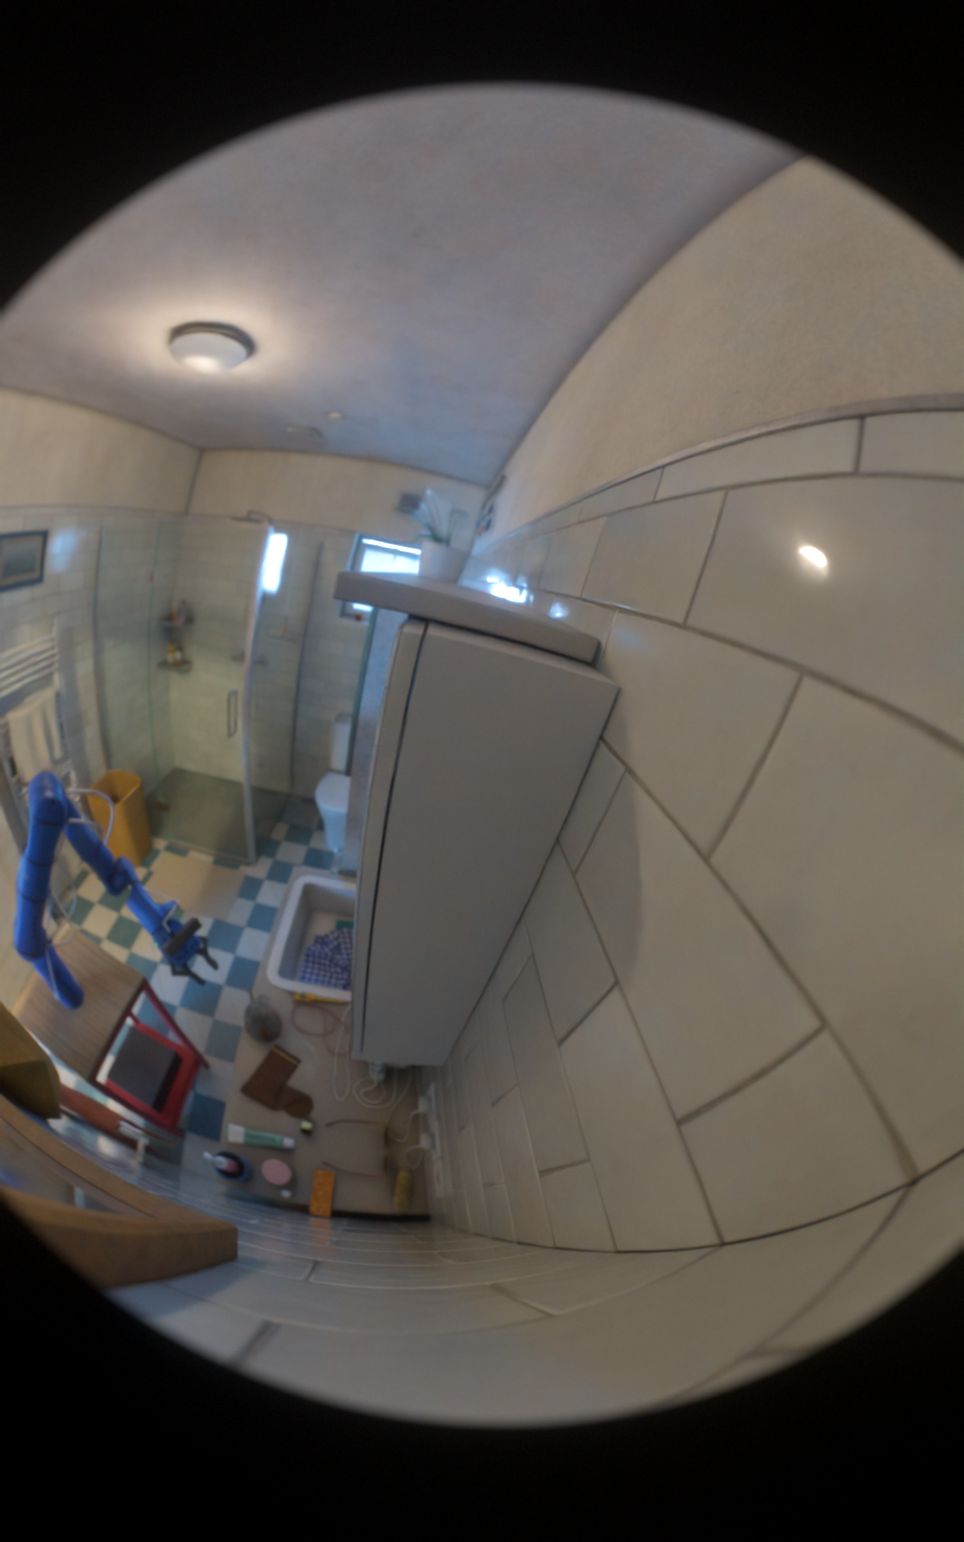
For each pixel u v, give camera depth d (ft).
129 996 1.939
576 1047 0.753
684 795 0.657
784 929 0.391
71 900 3.860
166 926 1.948
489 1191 0.861
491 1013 1.330
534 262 0.982
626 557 1.017
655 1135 0.431
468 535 7.612
